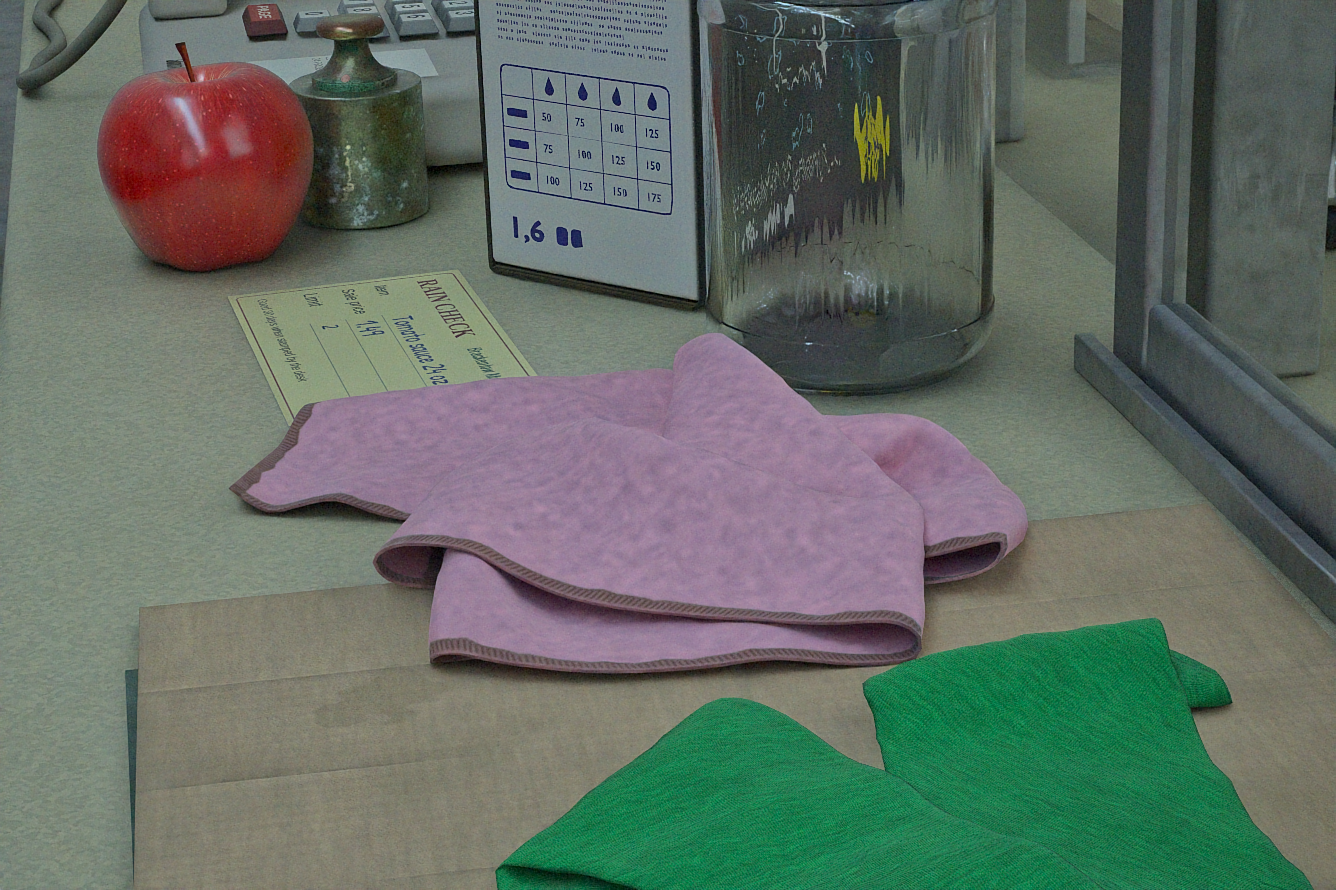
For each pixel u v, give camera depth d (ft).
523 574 2.347
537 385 2.846
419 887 1.950
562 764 2.115
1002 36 3.743
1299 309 2.871
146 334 3.150
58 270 3.388
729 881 1.906
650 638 2.293
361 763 2.127
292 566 2.522
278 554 2.549
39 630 2.409
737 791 1.998
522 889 1.919
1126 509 2.587
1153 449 2.726
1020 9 3.735
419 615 2.377
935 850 1.923
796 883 1.907
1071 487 2.641
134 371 3.033
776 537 2.351
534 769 2.109
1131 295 2.836
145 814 2.062
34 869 2.021
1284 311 2.868
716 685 2.234
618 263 3.200
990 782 2.051
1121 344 2.881
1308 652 2.257
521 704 2.213
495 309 3.195
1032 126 3.880
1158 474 2.665
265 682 2.264
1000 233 3.412
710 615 2.294
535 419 2.793
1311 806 2.019
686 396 2.662
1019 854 1.899
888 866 1.911
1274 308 2.865
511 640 2.267
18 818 2.093
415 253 3.408
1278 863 1.931
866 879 1.898
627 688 2.234
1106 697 2.138
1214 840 1.961
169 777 2.115
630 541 2.372
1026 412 2.832
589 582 2.345
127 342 3.125
